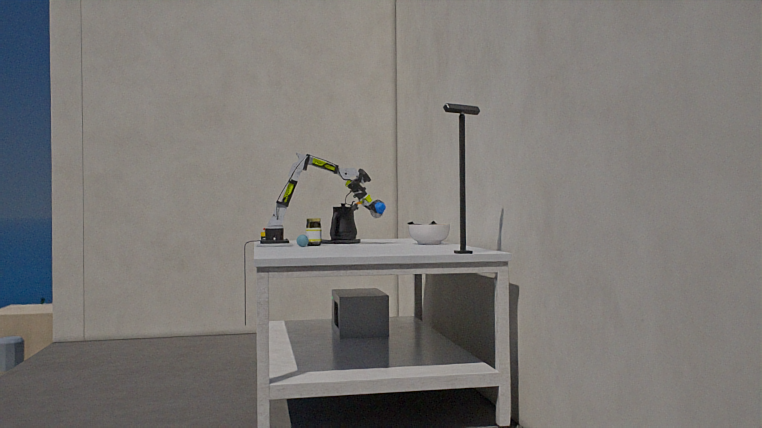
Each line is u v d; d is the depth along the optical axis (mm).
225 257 4785
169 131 4718
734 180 1503
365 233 4972
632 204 1903
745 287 1473
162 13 4712
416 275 4035
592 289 2132
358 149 4964
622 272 1958
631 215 1909
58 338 4579
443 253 2662
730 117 1515
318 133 4910
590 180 2138
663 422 1772
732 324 1514
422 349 3086
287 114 4869
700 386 1625
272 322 3870
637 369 1888
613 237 2005
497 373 2648
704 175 1602
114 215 4649
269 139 4845
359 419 2821
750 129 1455
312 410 2954
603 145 2058
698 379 1631
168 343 4492
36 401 3155
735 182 1500
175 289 4722
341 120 4942
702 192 1609
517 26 2717
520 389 2717
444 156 3767
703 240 1607
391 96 5012
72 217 4597
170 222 4717
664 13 1753
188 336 4735
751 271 1455
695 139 1633
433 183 4002
